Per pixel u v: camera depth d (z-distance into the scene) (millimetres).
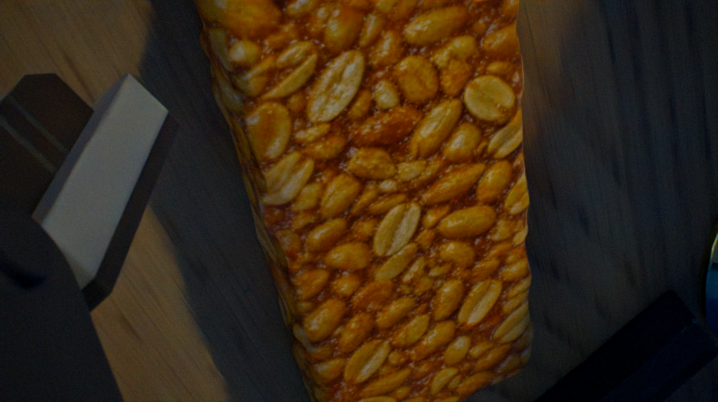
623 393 281
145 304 201
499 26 175
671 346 277
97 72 167
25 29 157
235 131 175
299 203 180
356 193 185
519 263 217
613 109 224
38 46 159
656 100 228
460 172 192
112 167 96
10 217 73
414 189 190
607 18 207
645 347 274
